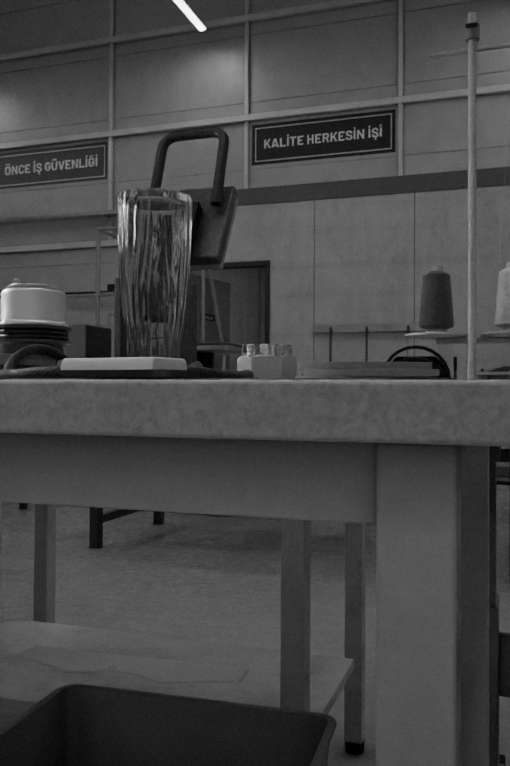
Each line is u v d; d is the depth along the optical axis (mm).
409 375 523
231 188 1556
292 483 410
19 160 12585
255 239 7959
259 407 377
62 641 1683
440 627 377
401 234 7473
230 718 958
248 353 666
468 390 345
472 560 947
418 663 380
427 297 1247
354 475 400
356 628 1673
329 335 7593
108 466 446
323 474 405
